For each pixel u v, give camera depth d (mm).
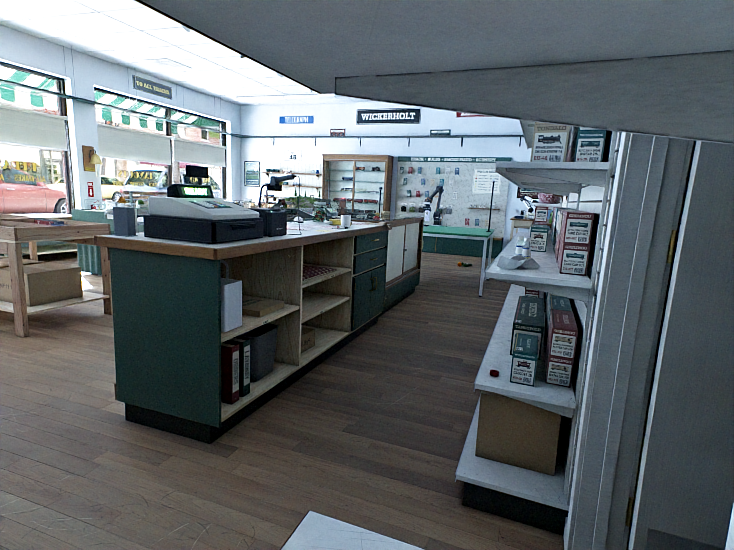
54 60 7074
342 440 2158
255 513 1656
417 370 3066
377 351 3401
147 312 2088
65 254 7187
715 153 1132
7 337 3375
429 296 5381
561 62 232
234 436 2153
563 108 236
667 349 1230
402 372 3019
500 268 1681
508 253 2176
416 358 3293
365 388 2743
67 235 3592
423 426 2325
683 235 1179
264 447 2072
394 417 2404
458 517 1685
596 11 171
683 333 1212
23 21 6195
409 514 1686
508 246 2514
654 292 1262
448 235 5489
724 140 215
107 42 6828
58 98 7410
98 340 3380
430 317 4438
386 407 2511
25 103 8198
